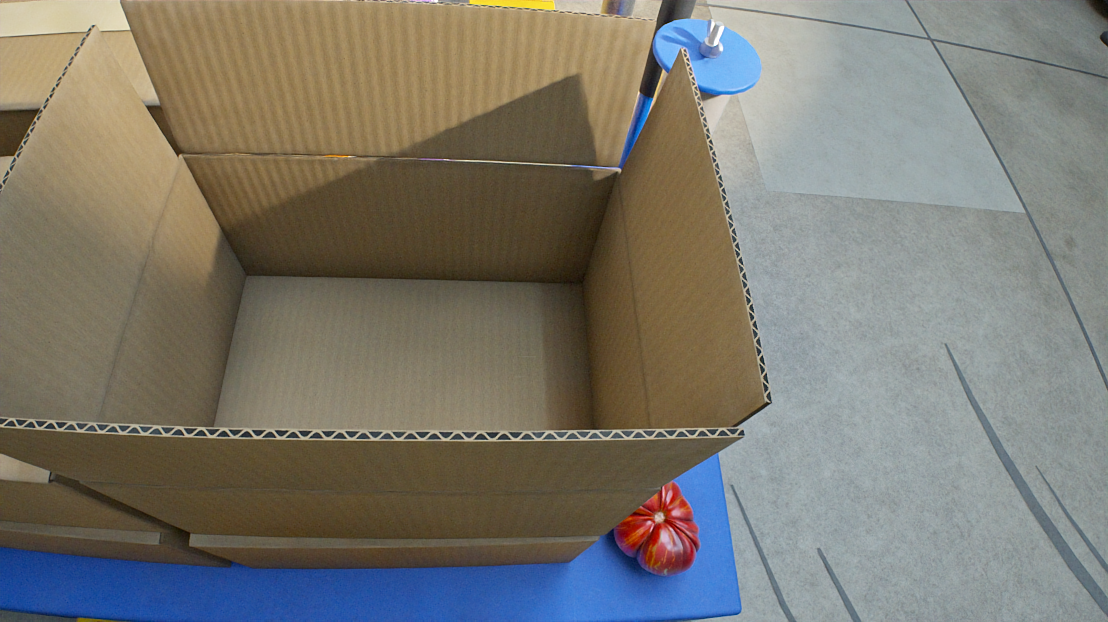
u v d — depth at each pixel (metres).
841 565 0.741
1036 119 1.293
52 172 0.258
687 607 0.560
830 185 1.075
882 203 1.071
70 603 0.489
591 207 0.448
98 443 0.195
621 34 0.329
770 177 1.064
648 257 0.348
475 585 0.549
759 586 0.718
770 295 0.936
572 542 0.443
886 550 0.756
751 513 0.763
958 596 0.733
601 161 0.406
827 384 0.870
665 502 0.554
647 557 0.530
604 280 0.452
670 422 0.302
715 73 0.455
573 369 0.499
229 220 0.439
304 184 0.410
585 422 0.478
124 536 0.396
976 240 1.060
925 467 0.822
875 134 1.166
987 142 1.213
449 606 0.537
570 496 0.312
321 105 0.356
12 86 0.397
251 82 0.338
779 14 1.335
